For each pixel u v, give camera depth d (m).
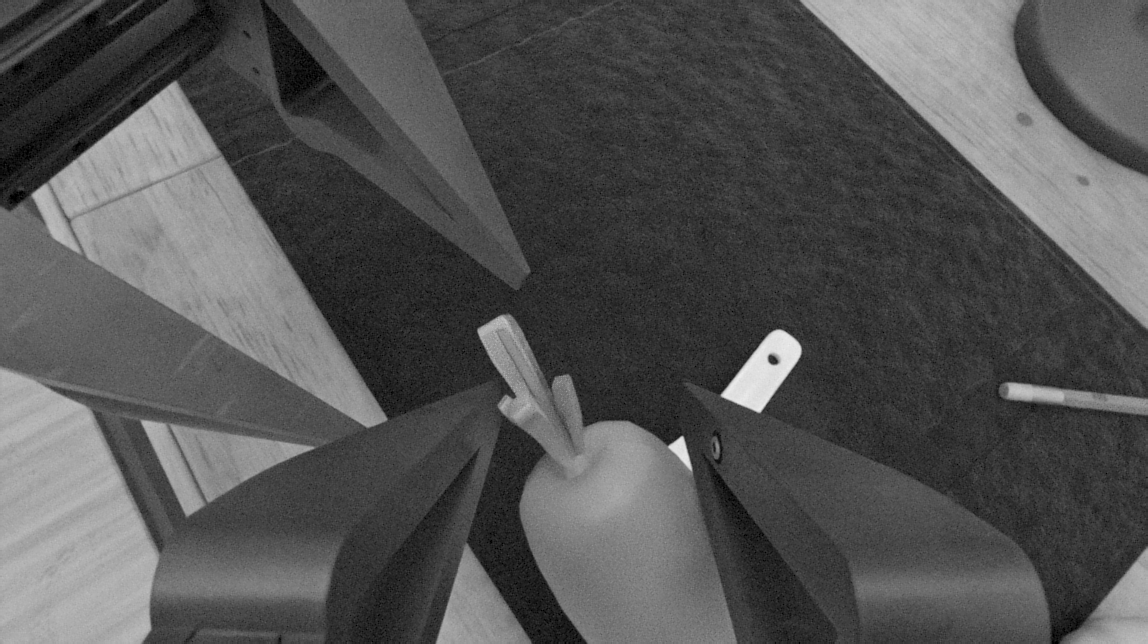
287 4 0.120
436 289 0.268
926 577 0.067
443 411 0.118
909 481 0.087
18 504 0.371
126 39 0.139
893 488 0.085
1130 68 0.344
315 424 0.114
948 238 0.308
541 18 0.337
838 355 0.277
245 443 0.240
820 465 0.093
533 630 0.221
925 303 0.292
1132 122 0.335
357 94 0.128
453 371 0.255
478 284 0.271
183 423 0.124
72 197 0.272
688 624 0.129
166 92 0.298
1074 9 0.363
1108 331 0.297
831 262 0.295
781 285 0.288
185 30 0.145
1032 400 0.272
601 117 0.315
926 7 0.380
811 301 0.286
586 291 0.276
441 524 0.116
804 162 0.317
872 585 0.067
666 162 0.308
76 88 0.133
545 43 0.331
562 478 0.136
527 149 0.302
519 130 0.306
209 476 0.234
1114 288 0.313
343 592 0.072
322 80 0.162
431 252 0.275
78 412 0.394
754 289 0.285
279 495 0.081
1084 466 0.269
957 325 0.289
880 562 0.069
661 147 0.311
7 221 0.093
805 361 0.274
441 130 0.131
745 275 0.288
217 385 0.106
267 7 0.128
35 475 0.378
